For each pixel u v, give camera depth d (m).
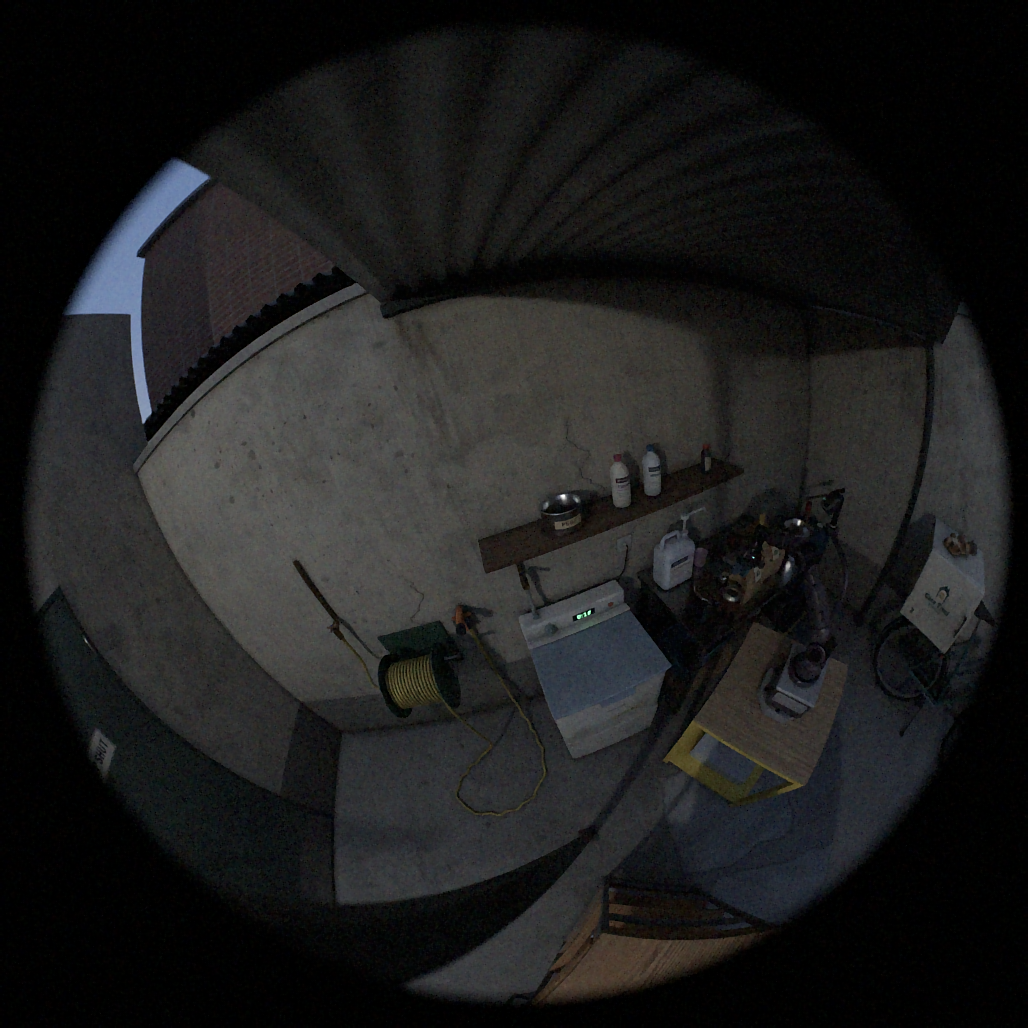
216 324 1.030
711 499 1.305
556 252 0.600
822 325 0.844
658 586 1.225
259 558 0.893
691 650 1.368
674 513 1.273
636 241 0.481
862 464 0.923
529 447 0.987
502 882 0.090
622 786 0.976
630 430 1.043
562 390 0.927
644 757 1.090
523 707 1.611
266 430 0.726
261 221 0.740
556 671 1.013
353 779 1.157
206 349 1.079
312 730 1.248
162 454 0.560
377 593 1.089
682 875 0.365
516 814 0.952
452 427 0.900
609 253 0.602
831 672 0.508
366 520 0.956
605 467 1.085
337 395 0.761
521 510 1.080
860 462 0.938
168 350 0.865
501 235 0.406
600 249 0.551
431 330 0.754
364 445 0.852
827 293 0.469
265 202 0.076
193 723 0.440
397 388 0.806
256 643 1.050
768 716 0.542
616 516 0.984
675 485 1.063
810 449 1.376
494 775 1.200
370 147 0.073
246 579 0.908
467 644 1.316
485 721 1.562
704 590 1.088
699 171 0.131
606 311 0.831
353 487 0.897
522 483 1.036
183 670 0.548
